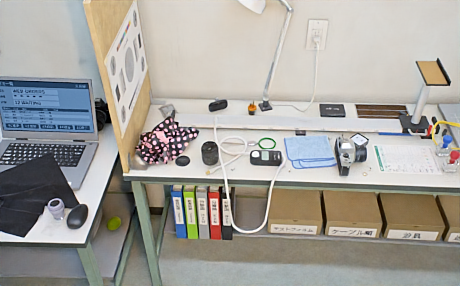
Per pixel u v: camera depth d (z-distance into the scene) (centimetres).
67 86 171.7
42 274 195.7
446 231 203.8
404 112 183.4
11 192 161.6
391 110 186.1
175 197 190.3
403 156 165.6
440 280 216.3
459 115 179.5
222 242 232.3
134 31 162.8
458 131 172.4
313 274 218.3
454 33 169.9
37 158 172.4
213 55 180.8
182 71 186.5
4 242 147.1
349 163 154.0
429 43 172.9
